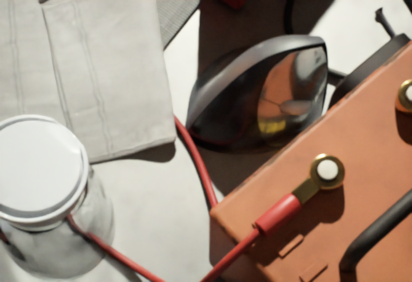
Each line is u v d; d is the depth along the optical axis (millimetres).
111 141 740
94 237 663
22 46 763
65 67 752
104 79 750
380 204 595
